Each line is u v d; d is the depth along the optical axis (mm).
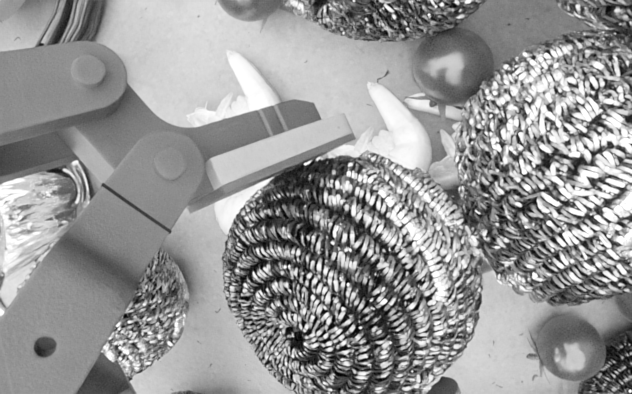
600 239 62
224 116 141
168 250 171
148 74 154
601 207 59
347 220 70
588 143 58
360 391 73
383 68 134
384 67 134
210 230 164
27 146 58
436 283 67
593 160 61
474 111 84
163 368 189
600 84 59
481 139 82
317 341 77
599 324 136
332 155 135
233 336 174
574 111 62
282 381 91
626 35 69
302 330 77
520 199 69
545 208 65
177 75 151
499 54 124
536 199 70
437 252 68
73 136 55
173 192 54
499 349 147
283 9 129
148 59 153
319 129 75
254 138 70
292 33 138
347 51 135
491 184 80
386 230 67
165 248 171
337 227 68
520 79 72
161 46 150
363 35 98
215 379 183
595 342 115
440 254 70
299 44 138
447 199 85
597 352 114
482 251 93
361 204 69
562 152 62
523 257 75
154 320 128
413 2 83
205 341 178
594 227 60
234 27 142
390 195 70
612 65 62
